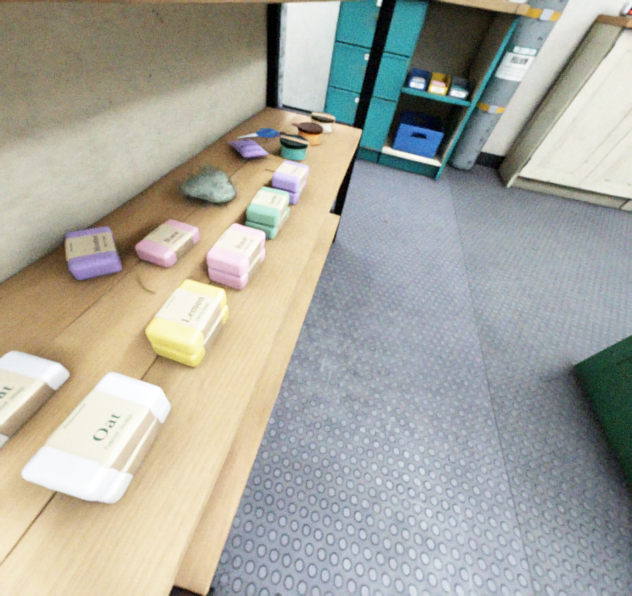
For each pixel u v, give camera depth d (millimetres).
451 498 736
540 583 655
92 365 323
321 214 602
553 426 910
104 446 225
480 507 733
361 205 1690
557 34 1850
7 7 321
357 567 625
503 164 2332
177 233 453
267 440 767
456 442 833
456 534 689
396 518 691
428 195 1905
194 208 555
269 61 951
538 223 1841
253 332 382
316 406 848
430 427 852
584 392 1014
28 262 407
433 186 2012
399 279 1288
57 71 381
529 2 1685
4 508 238
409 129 1945
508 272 1439
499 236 1668
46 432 275
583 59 1779
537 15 1666
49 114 384
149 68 513
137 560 227
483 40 1925
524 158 2049
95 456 220
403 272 1325
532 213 1929
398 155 2034
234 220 546
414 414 872
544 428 901
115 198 516
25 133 365
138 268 430
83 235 422
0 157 348
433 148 1987
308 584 597
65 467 215
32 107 365
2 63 329
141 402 251
